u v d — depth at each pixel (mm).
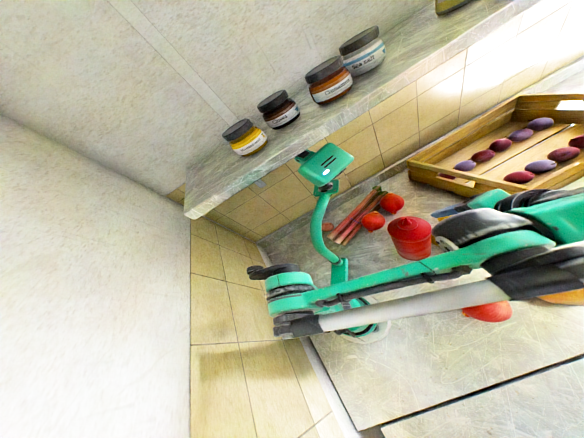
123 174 469
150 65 348
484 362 353
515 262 127
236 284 463
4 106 332
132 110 386
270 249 823
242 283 486
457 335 391
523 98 571
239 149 309
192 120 430
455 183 547
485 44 499
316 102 313
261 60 390
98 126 389
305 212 774
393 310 132
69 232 263
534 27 505
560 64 617
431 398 356
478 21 236
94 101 361
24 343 162
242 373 289
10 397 138
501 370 338
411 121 605
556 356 321
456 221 156
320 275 628
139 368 205
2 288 177
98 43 313
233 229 721
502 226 137
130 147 432
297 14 357
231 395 252
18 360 153
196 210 306
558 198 160
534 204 175
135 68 345
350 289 183
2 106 331
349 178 708
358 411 391
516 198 191
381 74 277
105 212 338
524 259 124
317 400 361
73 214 289
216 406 229
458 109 626
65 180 328
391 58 299
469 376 351
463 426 321
